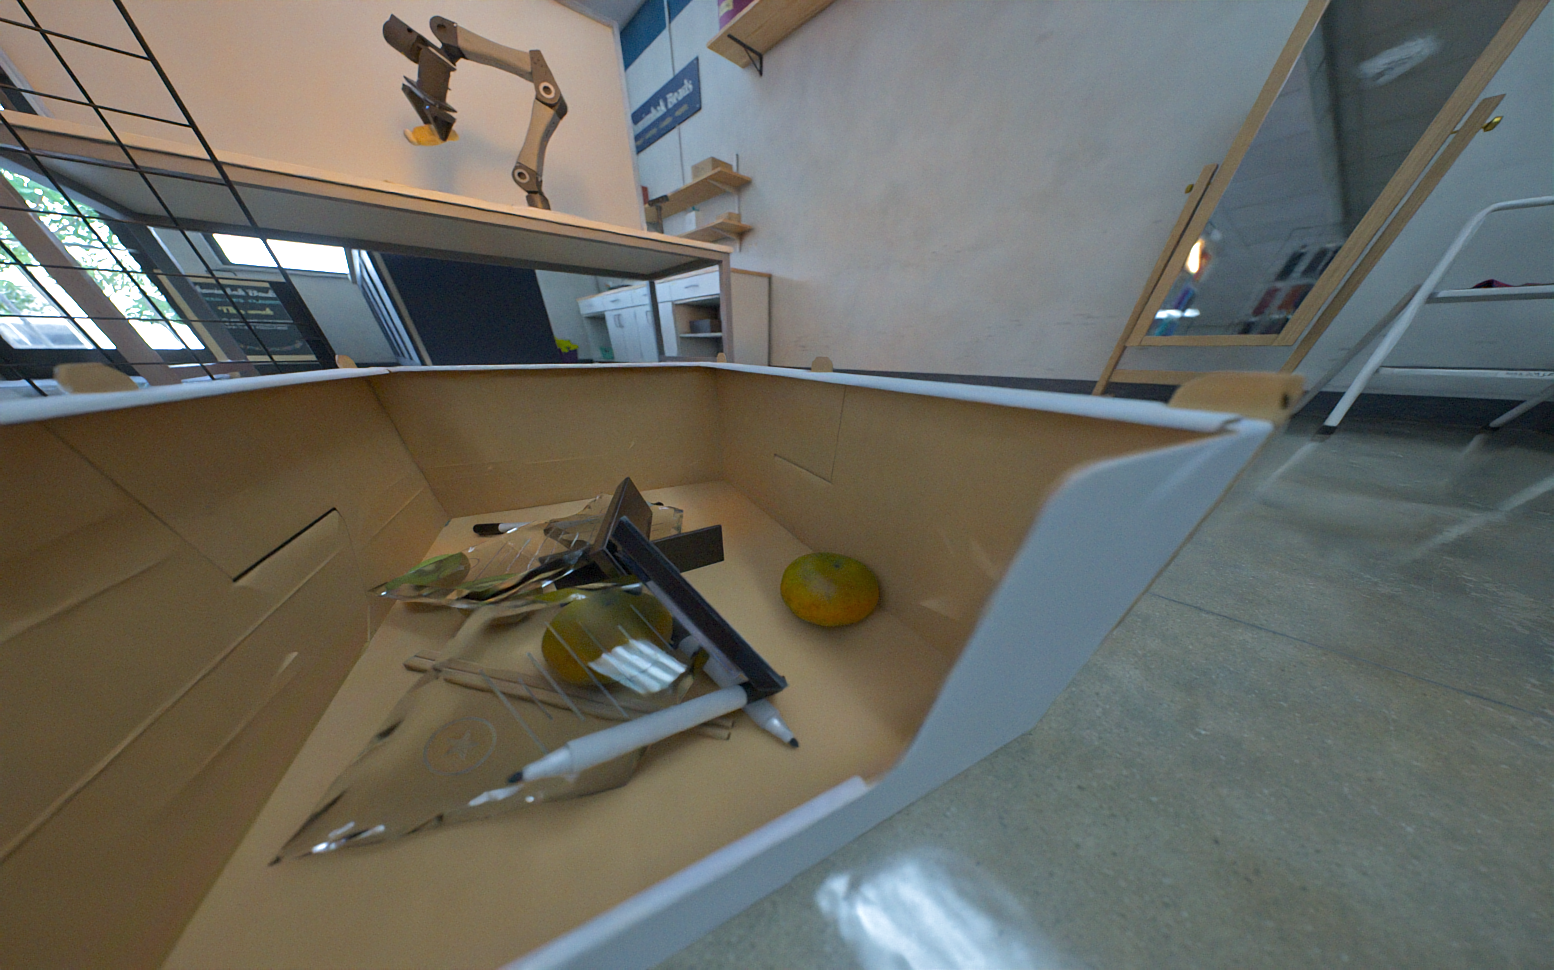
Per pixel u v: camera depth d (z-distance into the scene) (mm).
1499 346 1064
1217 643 297
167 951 142
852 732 226
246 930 149
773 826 129
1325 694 253
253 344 2777
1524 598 351
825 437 346
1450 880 165
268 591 223
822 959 143
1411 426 1124
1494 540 457
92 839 132
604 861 169
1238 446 114
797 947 146
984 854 173
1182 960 143
